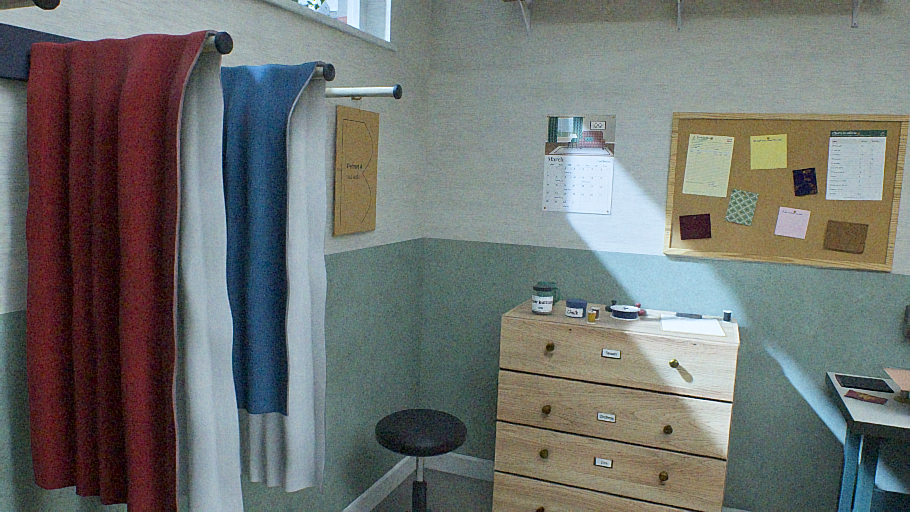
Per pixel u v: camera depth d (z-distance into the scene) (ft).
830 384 7.747
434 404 10.501
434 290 10.282
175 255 3.596
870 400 7.012
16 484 4.333
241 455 5.501
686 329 7.792
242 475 6.576
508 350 8.247
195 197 3.868
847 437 7.662
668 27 8.595
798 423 8.521
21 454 4.354
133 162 3.628
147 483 3.823
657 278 9.001
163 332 3.734
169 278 3.639
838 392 7.297
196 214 3.884
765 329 8.553
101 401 3.904
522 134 9.488
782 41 8.112
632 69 8.824
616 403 7.808
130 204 3.641
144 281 3.700
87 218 3.912
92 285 3.860
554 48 9.182
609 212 9.140
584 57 9.042
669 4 8.558
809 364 8.398
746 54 8.283
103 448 3.925
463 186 9.914
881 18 7.685
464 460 10.359
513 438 8.352
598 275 9.300
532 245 9.613
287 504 7.356
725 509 8.952
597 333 7.803
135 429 3.757
